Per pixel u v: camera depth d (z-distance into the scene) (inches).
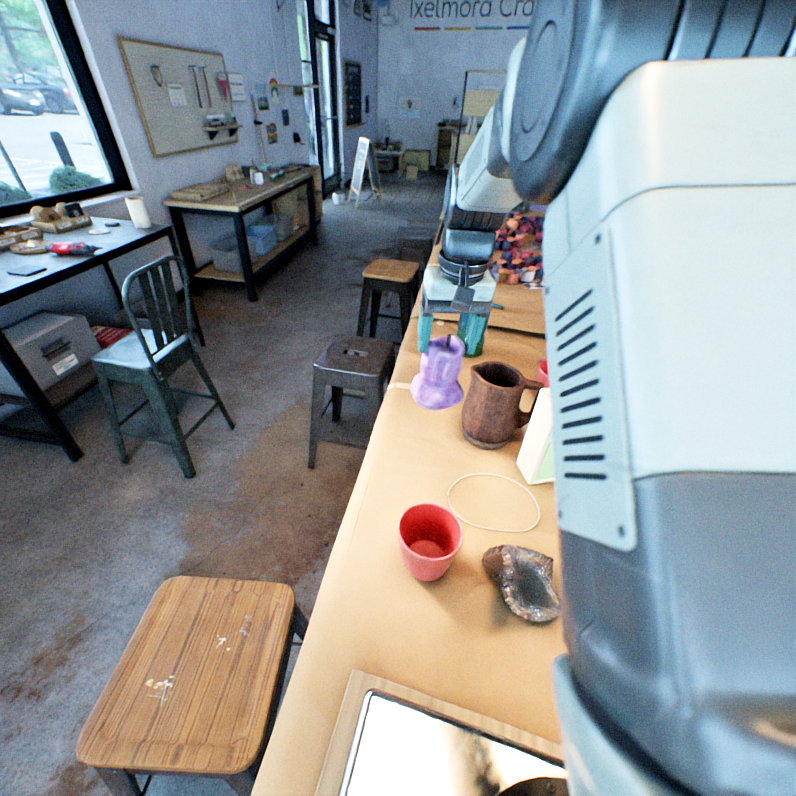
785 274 5.08
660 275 5.09
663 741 4.46
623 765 4.90
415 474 33.57
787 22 5.47
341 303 142.41
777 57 5.57
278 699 31.92
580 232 6.36
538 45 7.19
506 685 21.75
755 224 5.18
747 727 4.12
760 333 4.95
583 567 6.10
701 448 4.71
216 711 28.62
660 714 4.50
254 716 28.36
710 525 4.55
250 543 66.90
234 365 109.38
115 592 60.04
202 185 136.72
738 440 4.73
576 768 5.92
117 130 108.16
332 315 134.76
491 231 19.77
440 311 22.60
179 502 73.10
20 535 67.30
